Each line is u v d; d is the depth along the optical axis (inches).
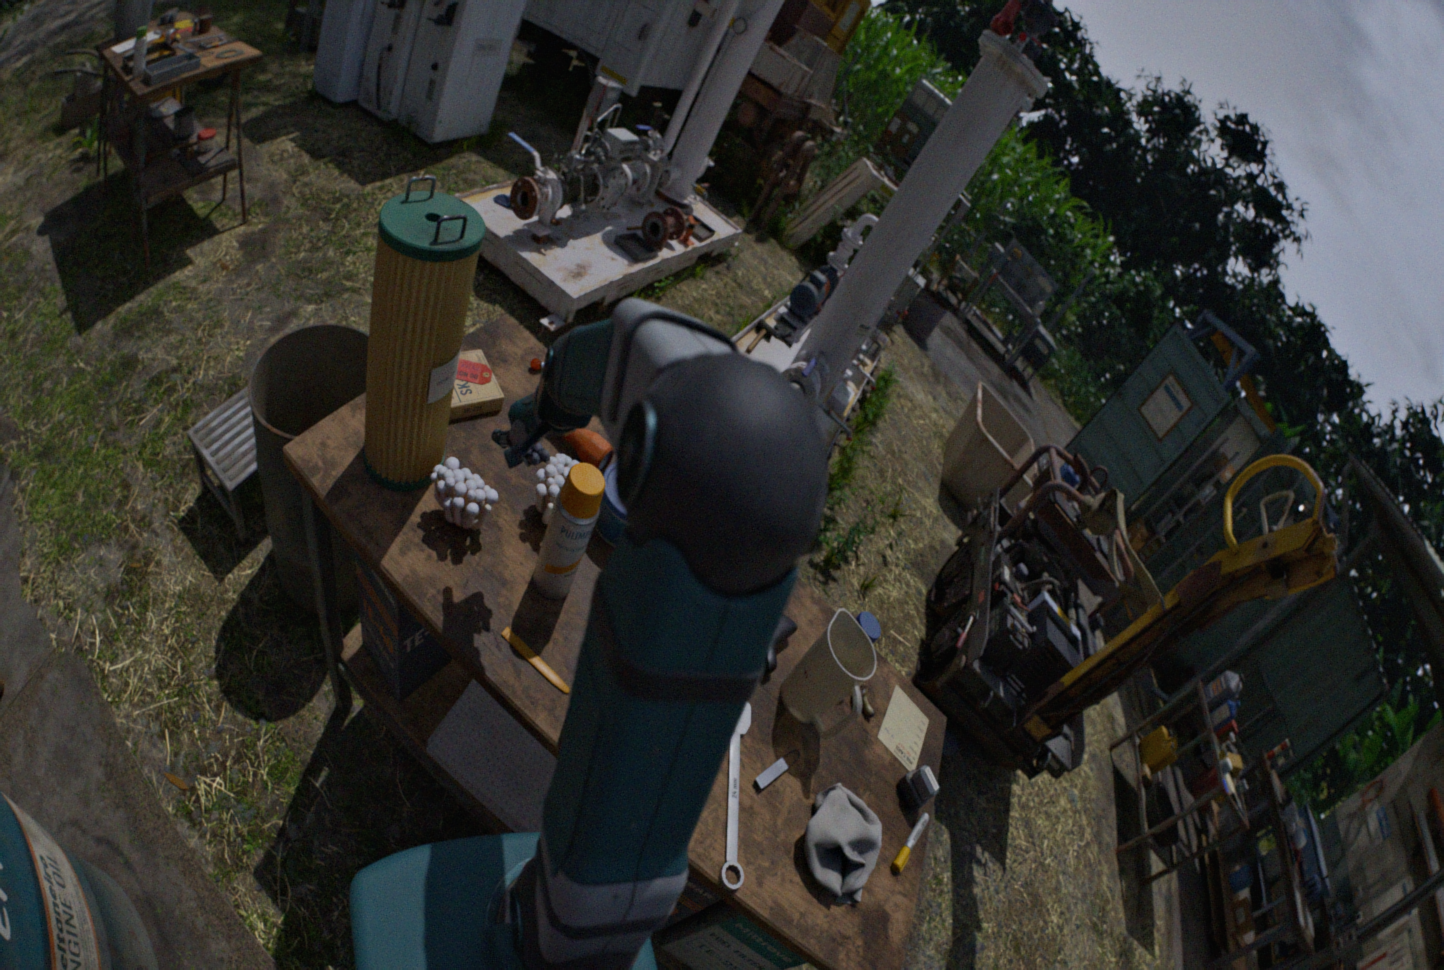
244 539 52.56
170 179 53.70
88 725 32.38
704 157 138.20
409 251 21.60
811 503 9.34
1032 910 89.75
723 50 116.92
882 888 35.70
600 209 117.34
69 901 17.32
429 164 113.11
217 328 62.11
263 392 42.30
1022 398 275.53
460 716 47.17
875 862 34.64
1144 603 72.04
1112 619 182.35
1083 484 101.40
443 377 28.26
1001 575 91.96
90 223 50.12
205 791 39.47
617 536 38.03
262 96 95.74
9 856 11.40
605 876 12.23
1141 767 121.21
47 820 24.90
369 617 42.50
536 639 32.40
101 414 44.55
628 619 9.76
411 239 21.52
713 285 146.31
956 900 82.34
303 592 52.55
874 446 144.10
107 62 32.85
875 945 33.14
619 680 10.02
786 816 35.01
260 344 65.83
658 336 10.91
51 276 41.49
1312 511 132.91
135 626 40.35
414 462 31.29
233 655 47.15
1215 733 106.46
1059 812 108.47
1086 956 90.89
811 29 190.96
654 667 9.88
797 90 174.03
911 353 204.02
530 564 34.70
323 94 105.61
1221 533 149.60
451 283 24.34
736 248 157.32
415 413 28.51
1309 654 155.29
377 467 30.65
